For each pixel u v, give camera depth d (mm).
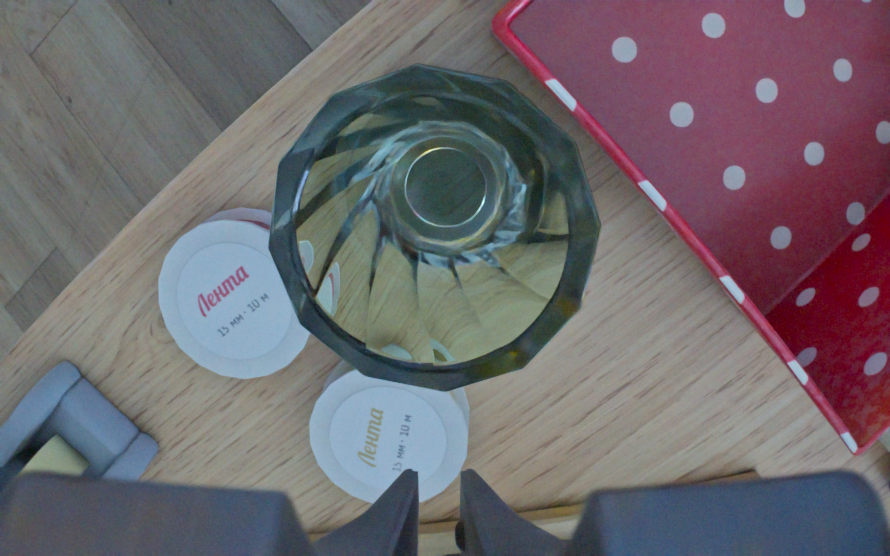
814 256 257
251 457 304
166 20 1086
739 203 254
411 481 137
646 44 242
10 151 1168
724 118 246
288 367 291
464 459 273
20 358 302
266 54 1092
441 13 248
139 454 289
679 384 280
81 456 285
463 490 131
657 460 290
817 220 253
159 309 288
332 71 257
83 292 289
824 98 240
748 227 256
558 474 295
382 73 256
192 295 263
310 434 276
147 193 1170
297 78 258
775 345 168
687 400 282
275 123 264
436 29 250
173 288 263
